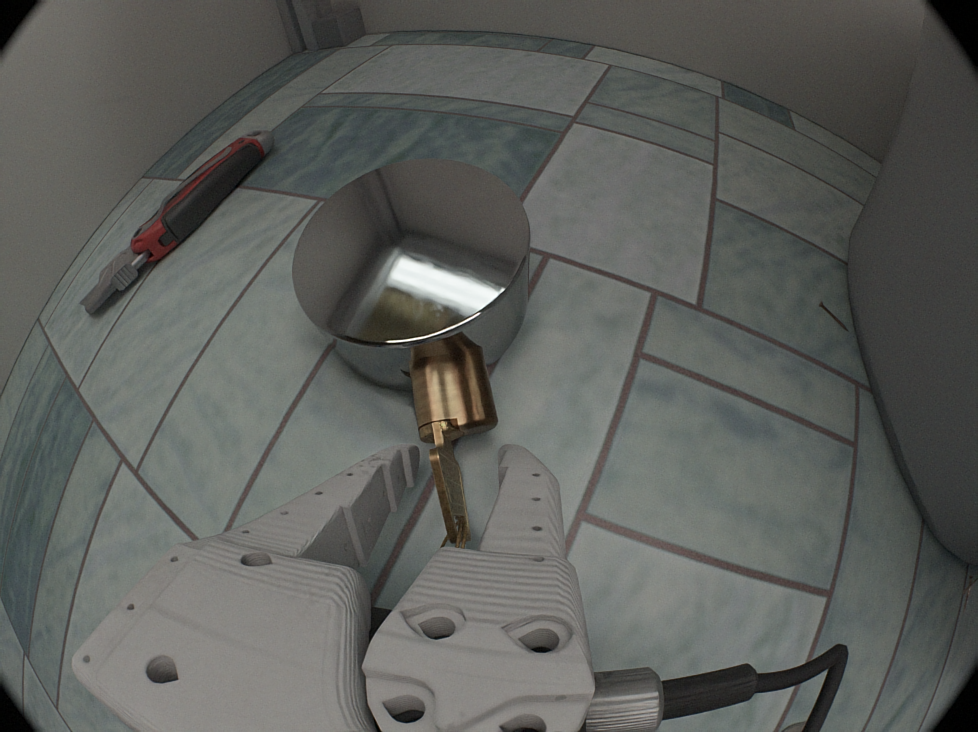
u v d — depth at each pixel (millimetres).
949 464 70
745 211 164
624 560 106
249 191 200
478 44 273
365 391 136
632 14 224
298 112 242
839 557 93
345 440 129
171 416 138
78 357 160
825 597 88
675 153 186
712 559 102
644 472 117
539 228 163
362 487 85
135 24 152
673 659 90
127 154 222
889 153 95
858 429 112
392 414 132
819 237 156
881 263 104
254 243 177
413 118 215
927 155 62
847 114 187
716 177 176
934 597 70
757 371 128
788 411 120
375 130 212
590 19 244
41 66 93
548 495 80
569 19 251
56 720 56
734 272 148
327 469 125
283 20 287
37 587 96
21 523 113
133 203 227
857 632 78
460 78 238
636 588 102
